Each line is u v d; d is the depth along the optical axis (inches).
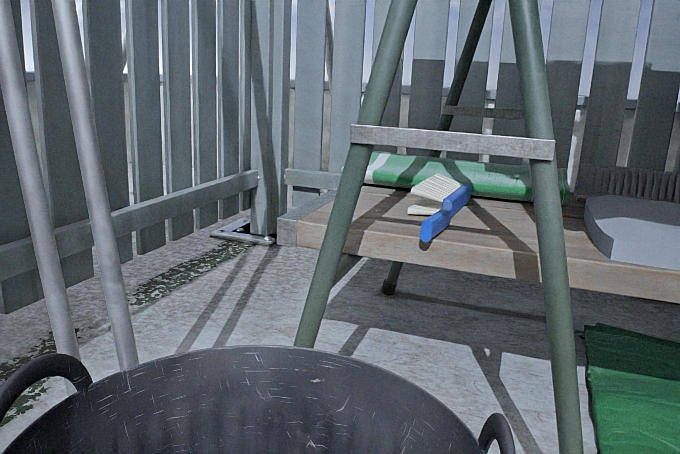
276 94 63.63
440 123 47.09
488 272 26.73
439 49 58.62
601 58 53.55
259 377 21.91
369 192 37.73
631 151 54.63
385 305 50.09
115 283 25.20
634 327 47.44
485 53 57.15
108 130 42.56
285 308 48.47
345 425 21.53
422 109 60.77
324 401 21.76
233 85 59.69
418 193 31.29
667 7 50.54
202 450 21.69
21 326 42.48
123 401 19.46
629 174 38.14
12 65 22.32
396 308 49.53
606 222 27.50
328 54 82.00
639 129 53.90
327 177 65.28
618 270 24.65
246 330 43.96
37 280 37.75
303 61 64.07
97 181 24.18
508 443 13.14
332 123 64.70
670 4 50.39
